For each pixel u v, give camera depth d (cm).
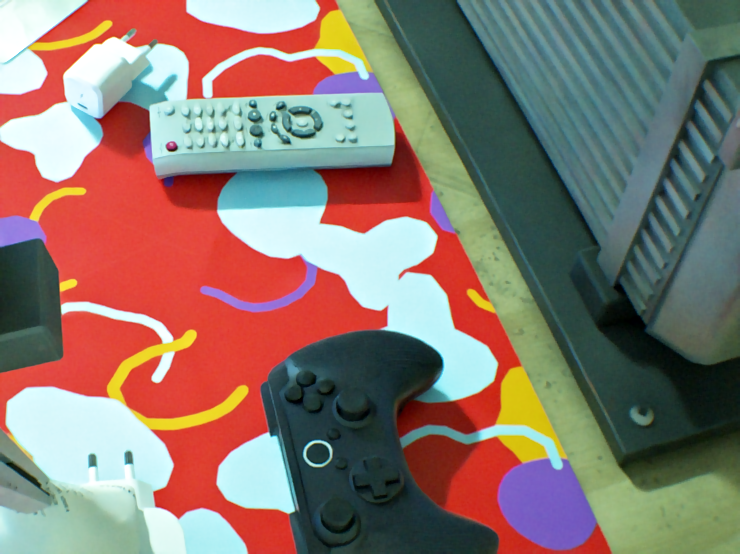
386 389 72.0
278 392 72.0
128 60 88.0
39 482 62.3
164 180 85.2
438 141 87.8
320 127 84.8
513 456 74.2
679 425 74.0
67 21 93.3
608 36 70.7
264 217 83.6
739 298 64.1
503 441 74.8
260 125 84.9
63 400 76.0
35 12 93.7
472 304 80.0
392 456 69.4
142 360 77.6
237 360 77.7
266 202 84.3
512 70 83.4
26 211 83.7
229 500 72.6
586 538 71.4
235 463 73.9
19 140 87.0
